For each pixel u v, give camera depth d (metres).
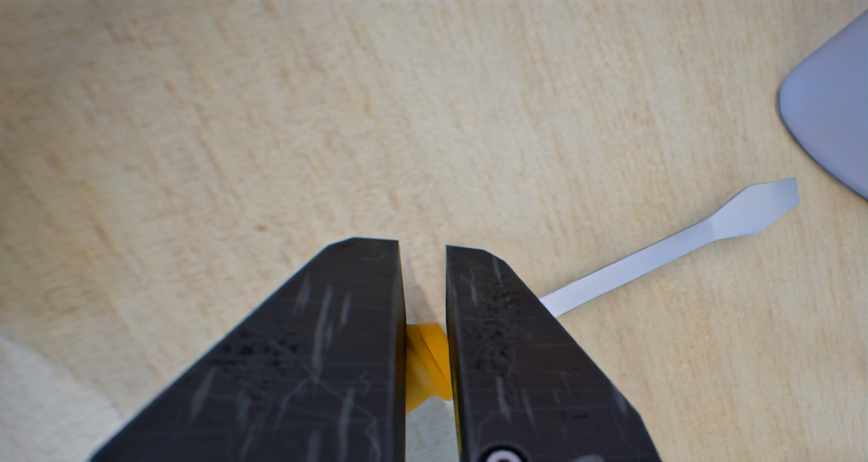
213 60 0.094
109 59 0.088
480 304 0.079
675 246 0.123
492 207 0.119
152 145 0.093
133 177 0.093
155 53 0.090
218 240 0.100
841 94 0.123
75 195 0.090
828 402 0.176
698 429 0.156
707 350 0.151
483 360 0.068
